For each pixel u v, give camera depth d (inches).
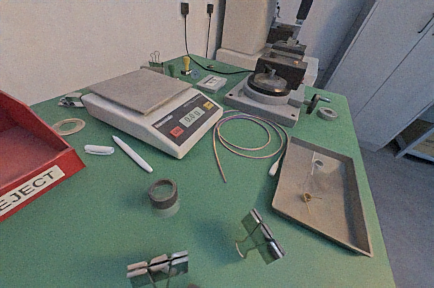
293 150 14.31
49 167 8.95
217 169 11.90
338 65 56.11
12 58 13.34
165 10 24.56
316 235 9.21
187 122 12.99
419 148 62.41
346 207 10.69
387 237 41.53
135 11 20.67
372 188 52.88
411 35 45.24
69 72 17.07
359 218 9.80
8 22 12.49
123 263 7.36
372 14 46.24
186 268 6.24
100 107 12.49
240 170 12.06
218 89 21.53
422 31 44.00
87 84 19.03
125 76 15.10
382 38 47.99
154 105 12.03
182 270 6.22
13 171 9.87
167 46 27.69
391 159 64.98
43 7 13.76
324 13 62.80
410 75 49.72
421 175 60.02
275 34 48.14
